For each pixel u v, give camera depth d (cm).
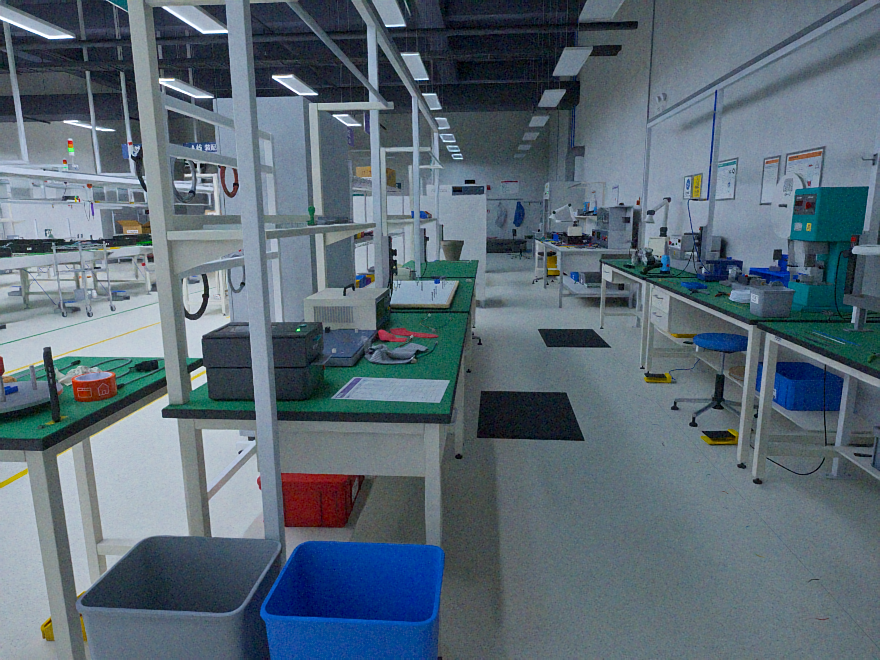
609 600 188.6
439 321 268.9
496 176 1897.9
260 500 257.0
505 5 1080.8
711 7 517.2
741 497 256.0
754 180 431.7
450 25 1260.1
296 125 281.8
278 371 152.7
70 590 128.9
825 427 270.6
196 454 154.9
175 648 118.3
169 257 145.2
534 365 482.4
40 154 1534.0
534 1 1075.6
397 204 758.3
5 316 746.7
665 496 257.5
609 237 748.8
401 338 230.7
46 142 1526.5
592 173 1095.9
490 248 1941.7
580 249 754.6
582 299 851.8
